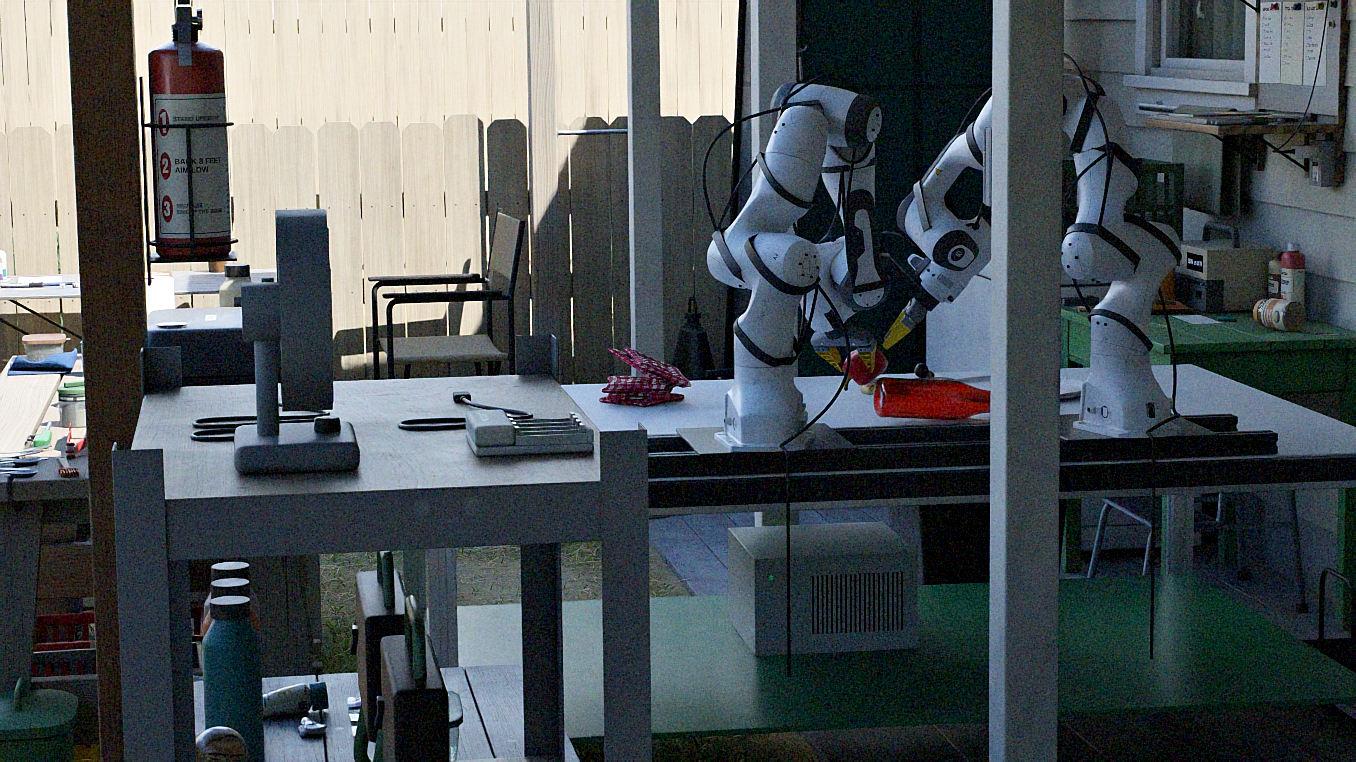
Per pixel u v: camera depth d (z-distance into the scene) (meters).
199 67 3.660
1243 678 5.134
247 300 2.075
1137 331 4.844
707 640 5.490
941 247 5.147
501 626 5.638
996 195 4.054
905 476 4.699
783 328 4.744
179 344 4.748
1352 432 5.086
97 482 3.721
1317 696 4.996
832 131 4.829
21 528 4.836
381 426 2.295
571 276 9.173
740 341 4.759
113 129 3.657
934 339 7.997
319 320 2.025
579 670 5.253
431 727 2.093
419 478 2.035
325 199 8.971
